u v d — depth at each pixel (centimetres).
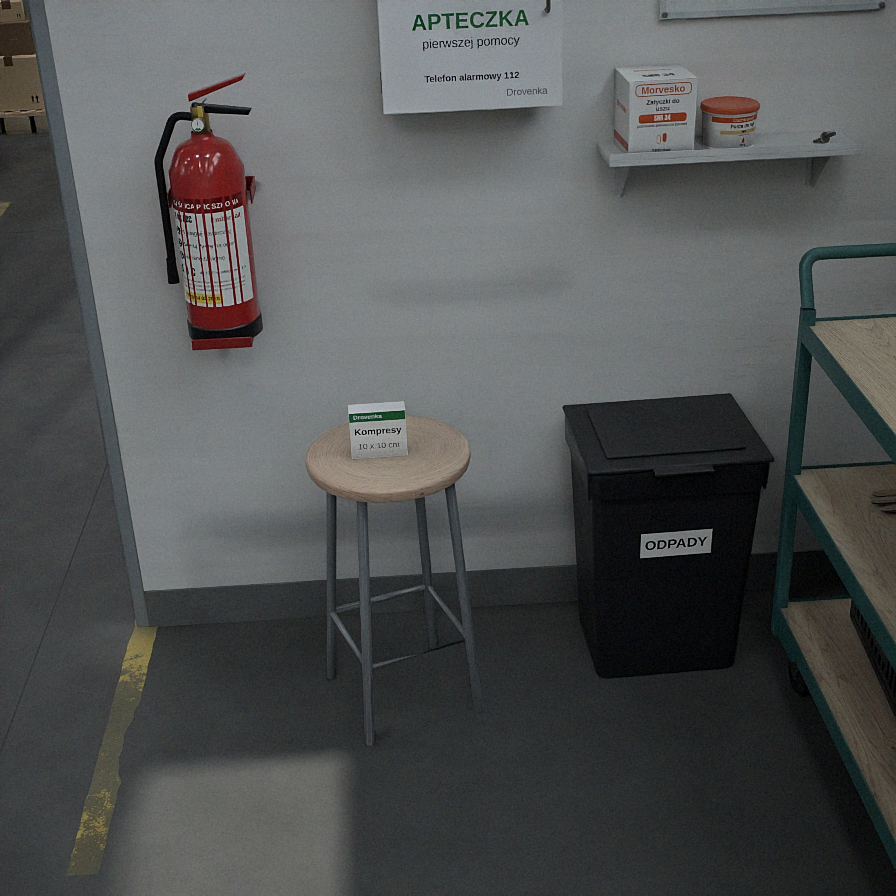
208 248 255.9
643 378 292.9
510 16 242.1
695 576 278.6
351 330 283.8
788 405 298.0
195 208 252.4
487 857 244.5
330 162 266.9
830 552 239.5
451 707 283.9
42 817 258.2
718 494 268.8
